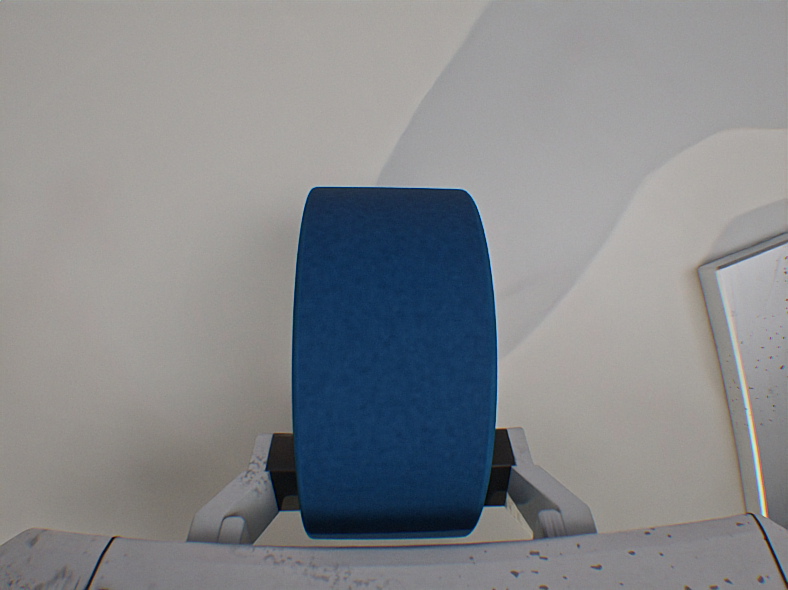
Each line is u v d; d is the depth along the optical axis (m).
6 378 0.232
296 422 0.128
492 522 0.249
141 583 0.109
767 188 0.248
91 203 0.230
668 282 0.247
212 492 0.240
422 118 0.237
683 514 0.255
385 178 0.237
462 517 0.144
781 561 0.108
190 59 0.229
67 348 0.233
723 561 0.110
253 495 0.146
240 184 0.234
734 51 0.243
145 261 0.233
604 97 0.241
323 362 0.128
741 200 0.247
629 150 0.243
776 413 0.236
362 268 0.136
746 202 0.248
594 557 0.115
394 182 0.237
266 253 0.236
